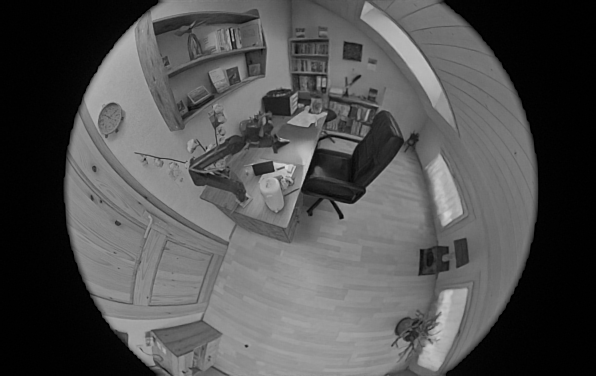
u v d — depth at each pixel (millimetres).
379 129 750
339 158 1269
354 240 1388
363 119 2119
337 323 877
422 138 1962
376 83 1666
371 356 518
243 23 454
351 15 585
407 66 881
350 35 1075
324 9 727
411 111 1779
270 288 1124
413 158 2136
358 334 760
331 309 979
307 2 630
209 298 972
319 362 569
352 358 555
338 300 1031
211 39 325
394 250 1269
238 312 936
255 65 869
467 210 768
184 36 212
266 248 1370
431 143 1666
